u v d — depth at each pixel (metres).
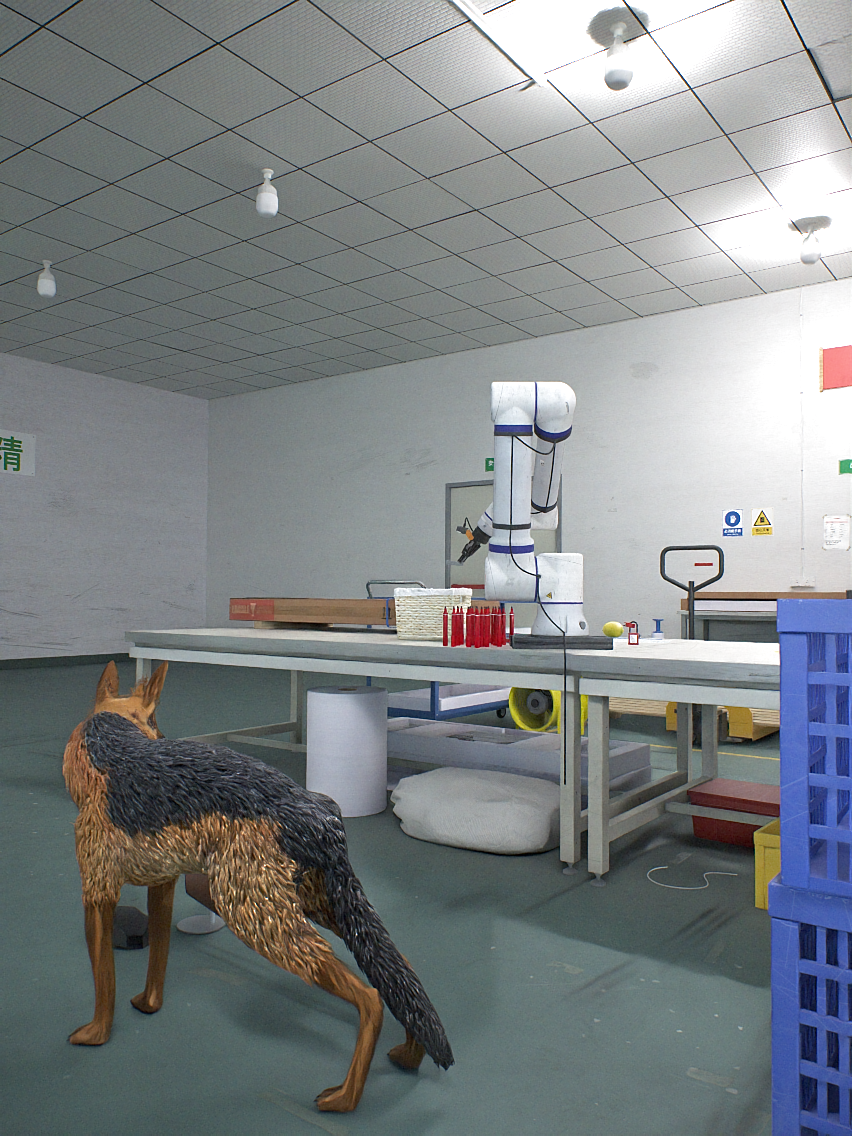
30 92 4.968
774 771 4.611
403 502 10.631
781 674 0.919
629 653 2.841
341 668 3.441
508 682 2.992
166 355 10.421
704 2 4.172
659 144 5.483
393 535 10.707
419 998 1.590
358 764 3.603
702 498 8.470
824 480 7.826
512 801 3.110
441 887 2.738
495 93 4.939
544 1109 1.557
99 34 4.446
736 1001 1.979
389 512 10.754
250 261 7.461
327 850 1.652
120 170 5.872
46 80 4.848
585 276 7.753
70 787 1.872
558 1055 1.740
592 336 9.210
